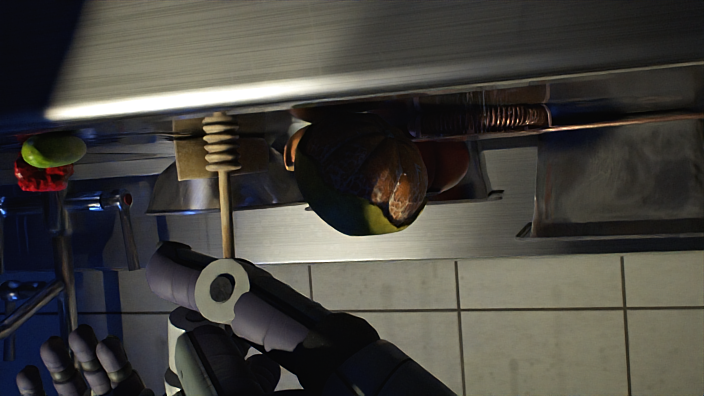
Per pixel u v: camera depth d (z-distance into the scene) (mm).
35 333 1069
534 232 589
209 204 631
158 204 657
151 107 176
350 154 339
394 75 158
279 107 175
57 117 184
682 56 143
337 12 160
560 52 147
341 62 161
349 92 163
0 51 187
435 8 154
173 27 172
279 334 169
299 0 163
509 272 867
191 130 427
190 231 960
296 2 163
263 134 518
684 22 140
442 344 894
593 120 574
